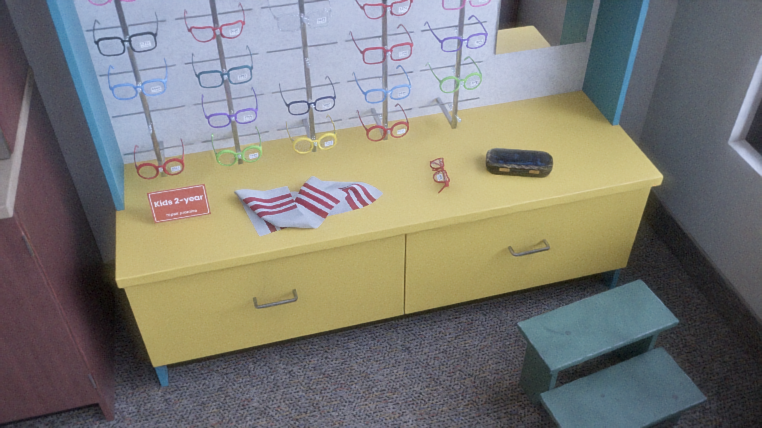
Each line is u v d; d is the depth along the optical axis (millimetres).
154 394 1890
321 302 1821
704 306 2092
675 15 2033
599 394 1739
